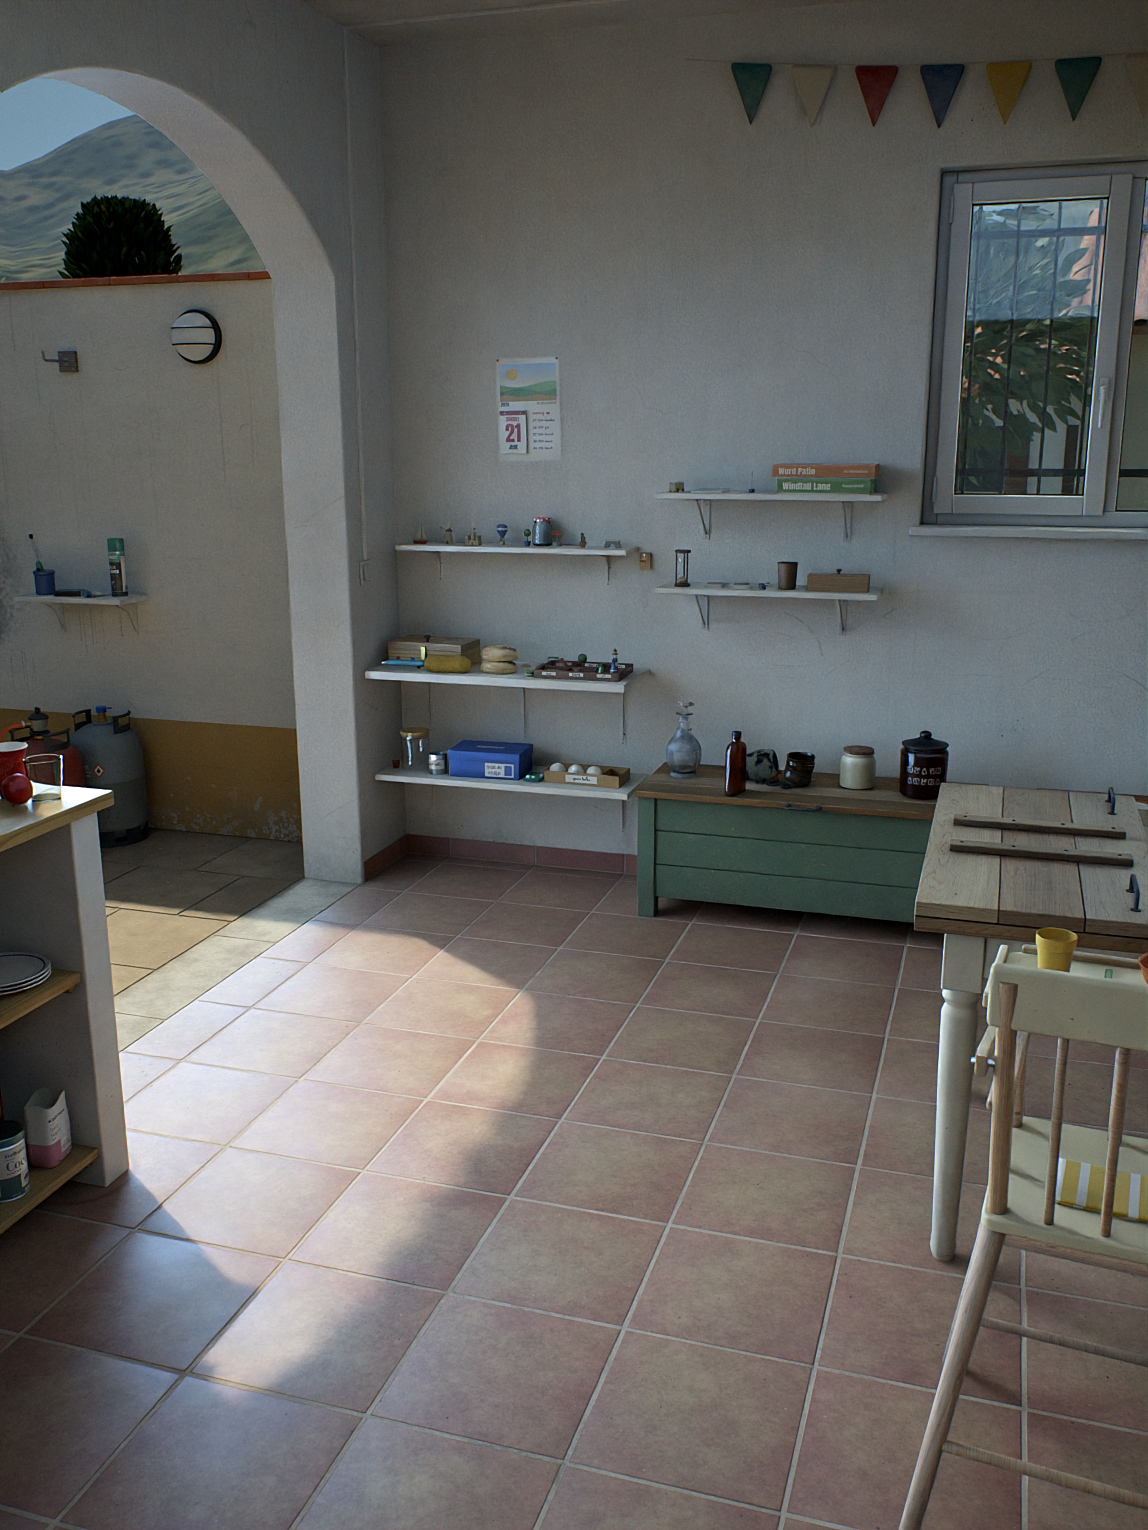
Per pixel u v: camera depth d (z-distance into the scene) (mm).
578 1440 2279
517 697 5146
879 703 4732
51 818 2732
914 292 4391
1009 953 2382
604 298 4700
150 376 5309
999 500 4517
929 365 4466
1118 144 4119
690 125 4483
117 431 5411
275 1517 2120
